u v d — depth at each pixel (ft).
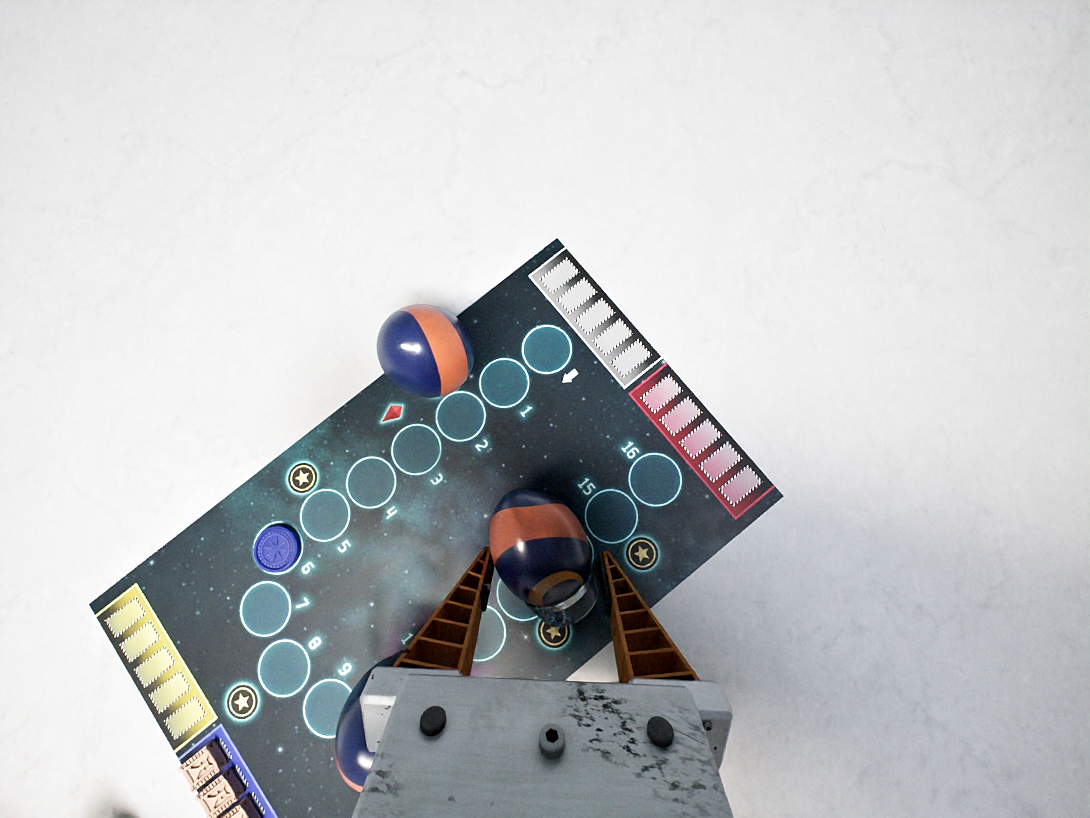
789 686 0.662
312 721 0.684
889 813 0.633
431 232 0.792
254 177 0.825
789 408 0.717
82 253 0.822
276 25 0.868
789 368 0.726
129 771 0.694
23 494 0.765
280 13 0.872
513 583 0.564
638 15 0.830
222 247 0.809
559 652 0.679
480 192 0.797
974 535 0.677
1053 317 0.715
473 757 0.295
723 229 0.764
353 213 0.805
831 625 0.671
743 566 0.688
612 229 0.775
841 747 0.648
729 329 0.740
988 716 0.643
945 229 0.744
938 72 0.783
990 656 0.654
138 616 0.720
